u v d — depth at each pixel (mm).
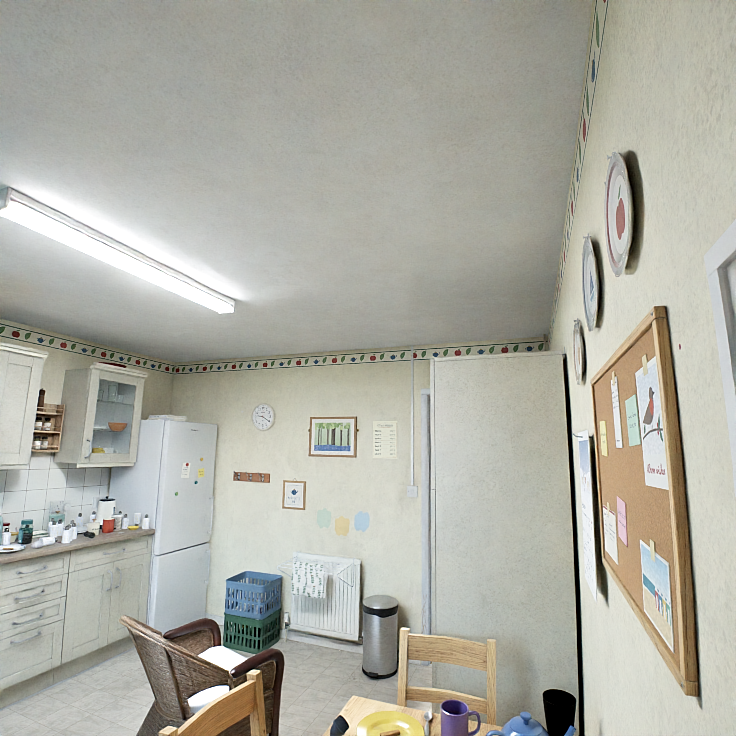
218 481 3946
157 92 993
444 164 1256
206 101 1024
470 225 1604
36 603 2464
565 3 768
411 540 3240
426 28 832
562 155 1199
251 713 1250
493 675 1481
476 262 1926
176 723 1741
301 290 2309
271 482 3749
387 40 860
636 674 712
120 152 1205
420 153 1210
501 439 1802
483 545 1751
